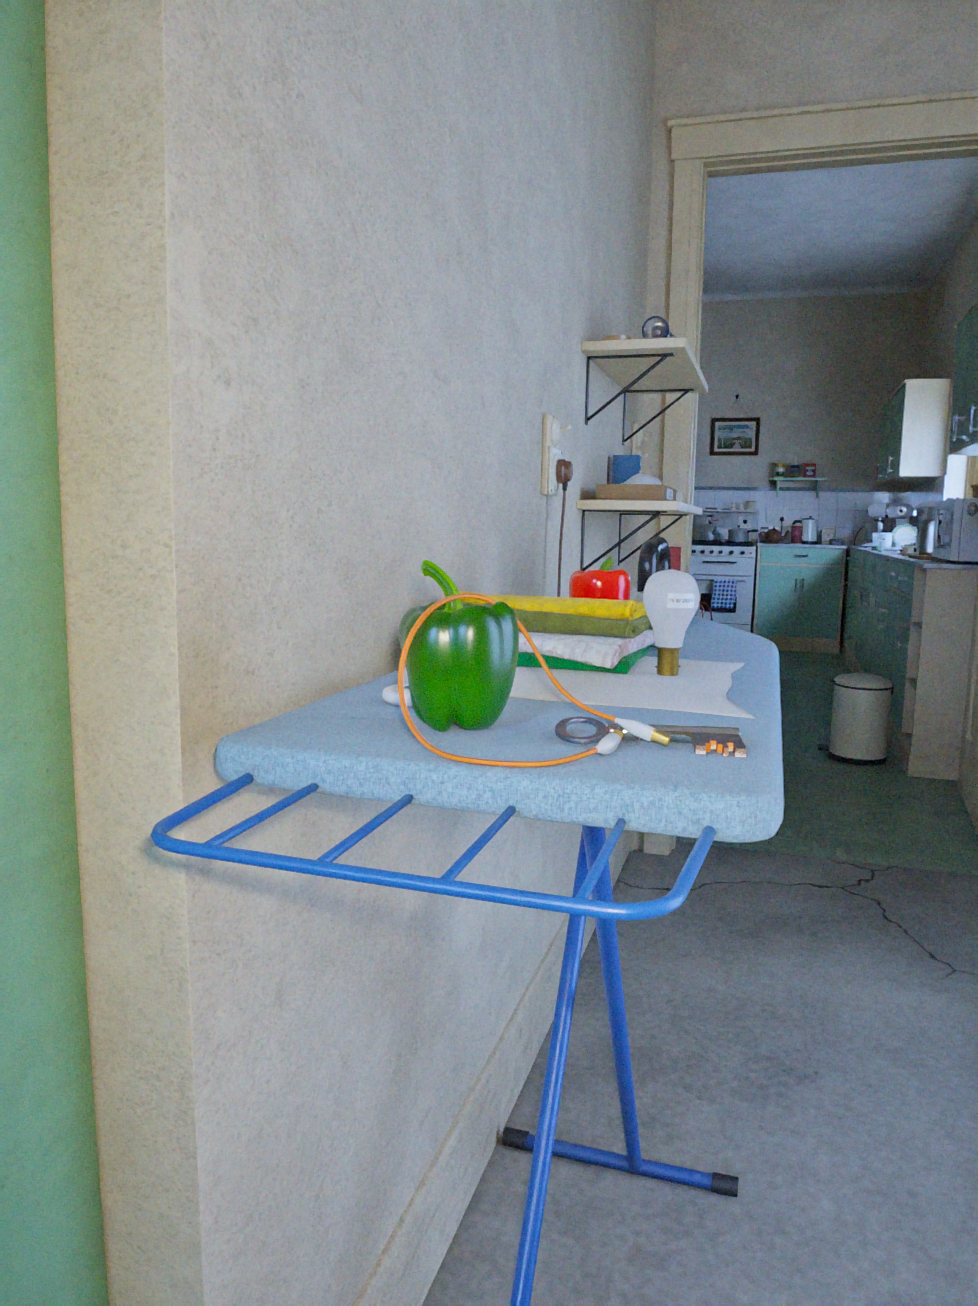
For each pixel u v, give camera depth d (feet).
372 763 1.887
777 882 8.646
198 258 2.066
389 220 3.037
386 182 2.995
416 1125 3.850
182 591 2.093
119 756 2.181
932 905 8.139
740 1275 4.035
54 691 2.143
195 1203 2.304
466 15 3.604
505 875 4.994
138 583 2.097
